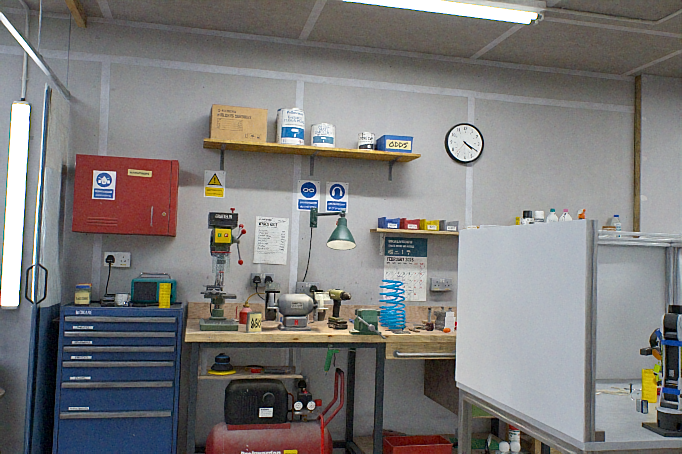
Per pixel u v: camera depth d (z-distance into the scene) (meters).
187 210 3.922
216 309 3.521
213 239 3.379
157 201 3.631
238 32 4.031
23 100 3.714
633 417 2.492
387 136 3.986
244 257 3.988
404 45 4.169
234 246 3.977
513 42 4.044
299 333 3.314
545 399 2.343
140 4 3.628
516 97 4.453
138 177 3.614
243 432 3.378
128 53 3.882
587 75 4.587
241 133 3.777
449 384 3.712
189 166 3.935
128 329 3.411
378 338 3.385
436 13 3.613
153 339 3.437
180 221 3.910
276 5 3.576
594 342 2.135
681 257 3.382
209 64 3.988
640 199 4.559
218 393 3.919
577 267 2.184
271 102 4.066
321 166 4.122
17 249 3.631
